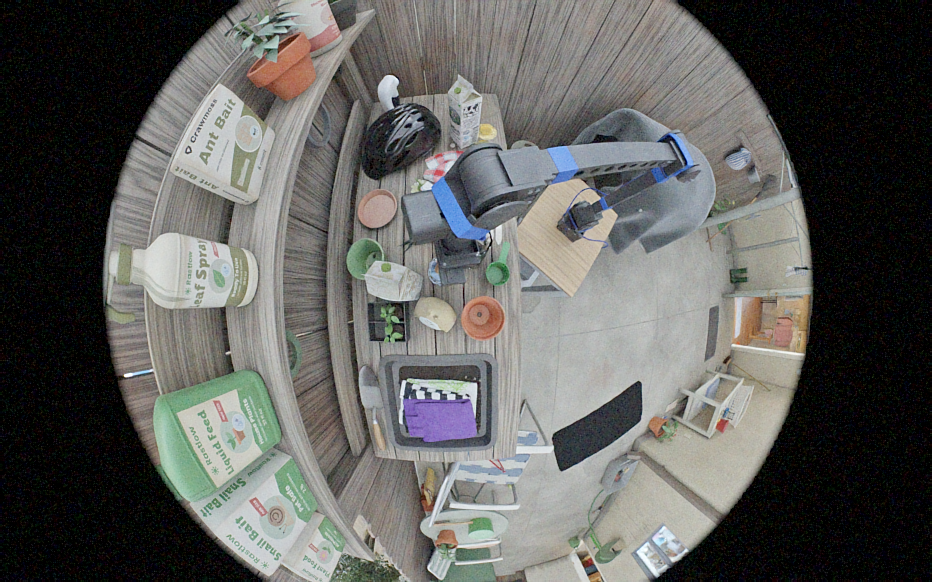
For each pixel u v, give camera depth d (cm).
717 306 147.9
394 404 63.5
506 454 60.0
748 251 112.4
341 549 13.2
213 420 7.9
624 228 89.9
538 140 120.8
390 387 62.8
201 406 7.3
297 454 17.5
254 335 18.2
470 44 52.0
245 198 17.2
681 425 118.9
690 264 150.9
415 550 75.0
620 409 143.1
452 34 46.6
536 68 62.2
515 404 61.0
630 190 39.8
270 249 18.7
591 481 139.3
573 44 42.6
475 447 59.7
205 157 8.5
